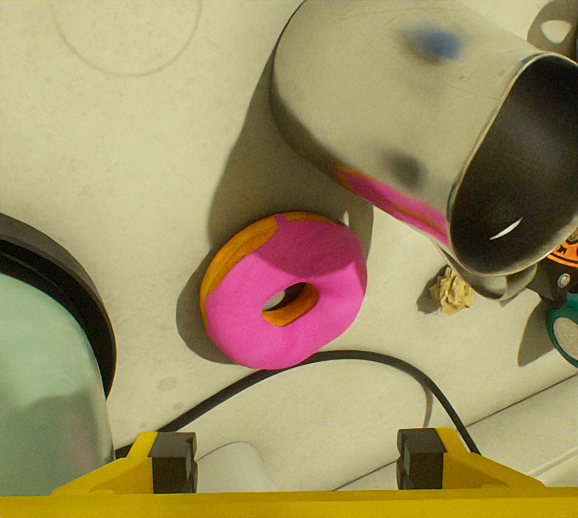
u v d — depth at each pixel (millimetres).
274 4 283
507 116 297
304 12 284
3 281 252
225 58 286
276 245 321
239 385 406
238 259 321
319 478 526
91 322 308
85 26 251
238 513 108
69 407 225
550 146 273
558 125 267
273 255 320
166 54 272
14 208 277
